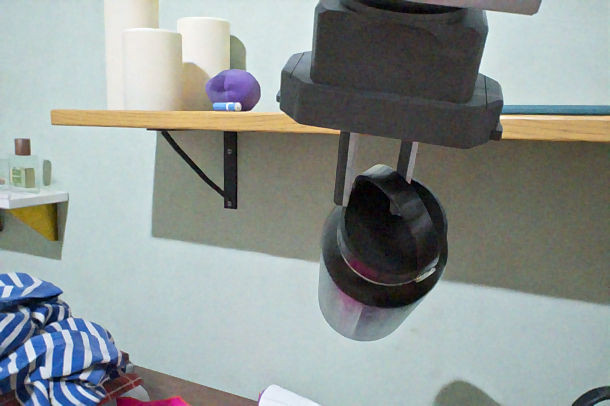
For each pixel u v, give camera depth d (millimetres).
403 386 826
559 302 711
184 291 1007
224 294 965
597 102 667
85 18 1048
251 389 960
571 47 673
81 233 1118
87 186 1095
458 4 186
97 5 1030
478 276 756
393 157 794
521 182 717
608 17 652
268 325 928
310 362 897
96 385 761
